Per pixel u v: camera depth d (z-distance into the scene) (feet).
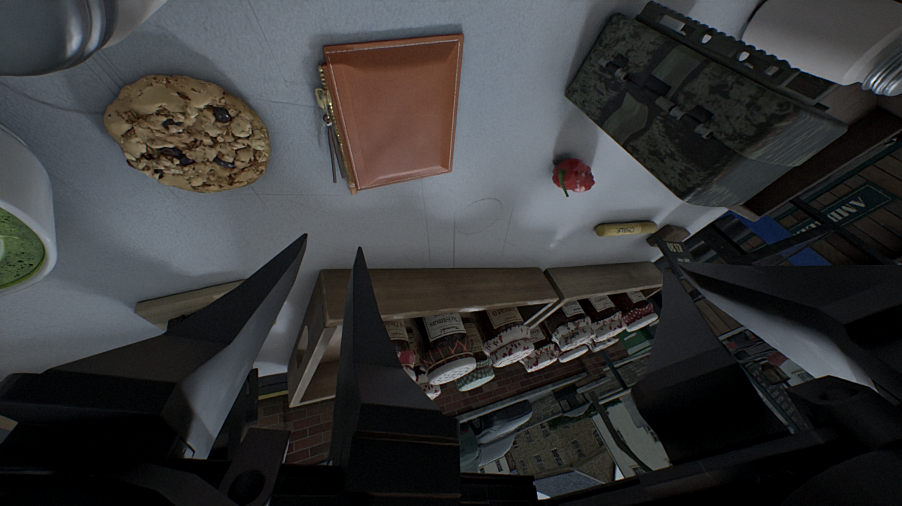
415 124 0.721
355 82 0.604
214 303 0.303
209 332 0.280
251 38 0.516
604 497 0.320
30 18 0.188
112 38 0.267
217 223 0.777
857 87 1.288
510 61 0.703
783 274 0.309
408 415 0.250
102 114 0.528
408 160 0.797
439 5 0.570
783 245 5.398
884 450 0.182
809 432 0.233
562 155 1.024
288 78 0.580
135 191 0.647
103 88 0.502
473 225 1.169
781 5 0.770
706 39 0.846
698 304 11.855
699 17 0.782
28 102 0.485
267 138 0.626
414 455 0.251
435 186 0.937
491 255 1.408
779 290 0.293
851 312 0.233
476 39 0.640
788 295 0.280
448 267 1.360
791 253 6.116
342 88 0.605
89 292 0.811
